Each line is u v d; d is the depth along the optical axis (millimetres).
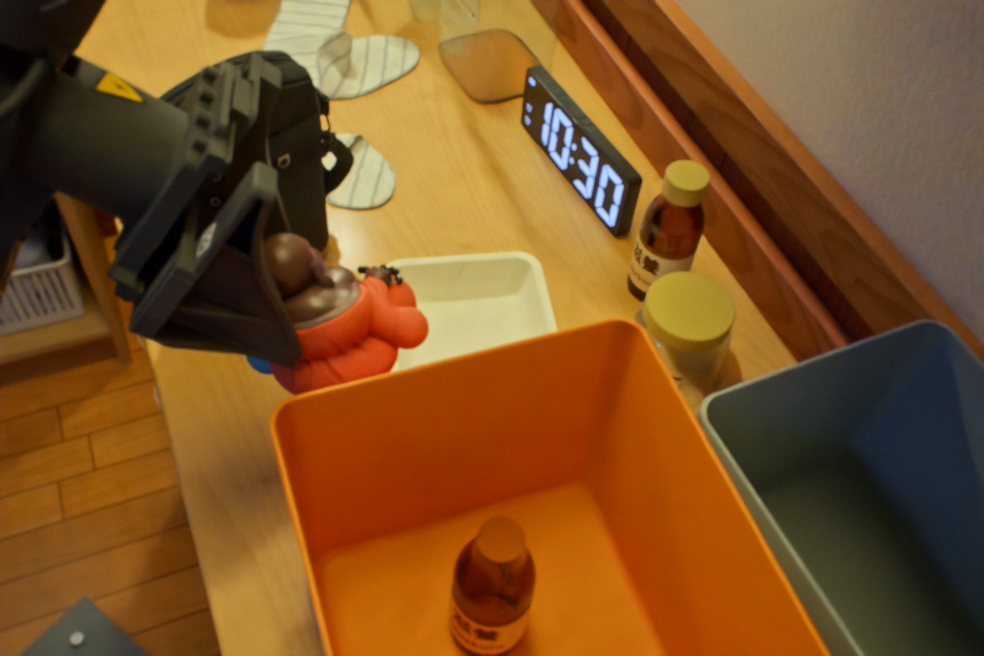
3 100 359
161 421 1632
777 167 676
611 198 761
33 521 1503
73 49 375
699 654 516
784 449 596
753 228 725
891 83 578
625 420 544
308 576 403
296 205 667
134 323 422
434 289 723
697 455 468
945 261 576
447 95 879
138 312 425
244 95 426
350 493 541
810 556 607
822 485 641
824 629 440
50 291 1558
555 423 563
